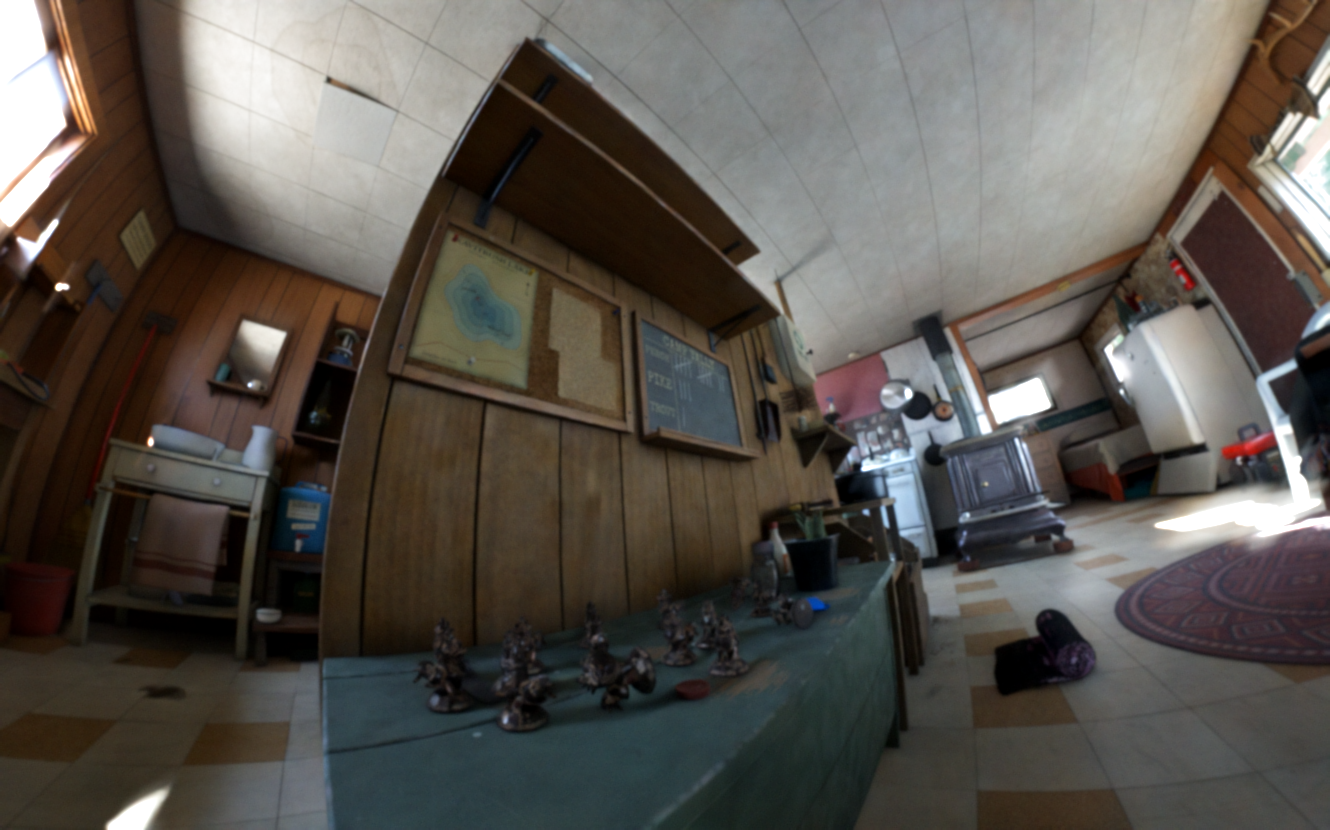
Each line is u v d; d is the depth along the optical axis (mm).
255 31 576
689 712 199
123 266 781
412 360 416
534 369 563
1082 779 196
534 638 305
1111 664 382
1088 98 780
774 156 1406
